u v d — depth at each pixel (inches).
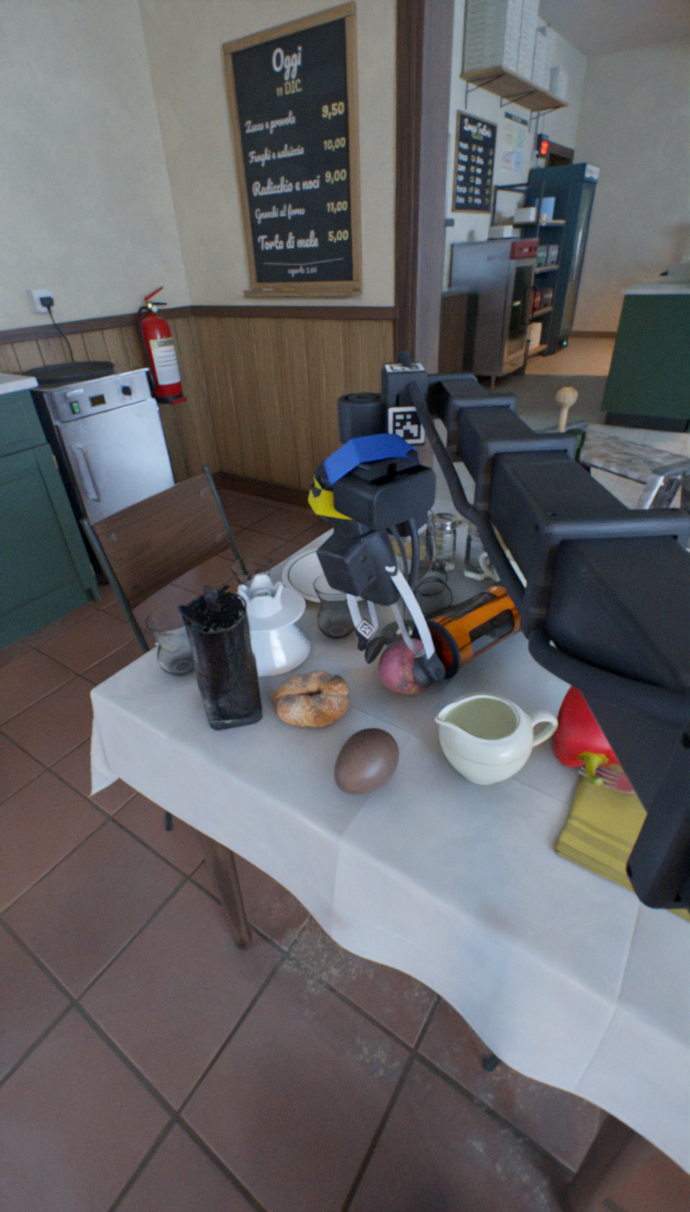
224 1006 41.34
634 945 17.03
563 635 7.79
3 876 51.03
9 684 74.64
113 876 50.51
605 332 302.81
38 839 54.16
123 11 87.52
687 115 246.08
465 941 18.55
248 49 82.14
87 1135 35.59
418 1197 32.58
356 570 19.87
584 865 19.19
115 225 95.67
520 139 219.82
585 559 7.25
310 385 105.42
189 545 48.83
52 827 55.25
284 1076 37.66
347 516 17.98
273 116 84.73
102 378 82.67
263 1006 41.24
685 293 138.67
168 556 47.07
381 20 71.58
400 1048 38.68
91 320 95.93
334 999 41.41
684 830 4.58
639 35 229.88
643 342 148.86
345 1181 33.27
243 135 88.87
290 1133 35.20
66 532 82.87
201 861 51.43
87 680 74.64
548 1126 34.89
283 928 45.91
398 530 21.89
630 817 20.70
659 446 145.07
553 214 236.79
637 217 272.42
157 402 107.40
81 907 48.21
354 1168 33.72
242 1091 37.08
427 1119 35.47
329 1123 35.52
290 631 29.25
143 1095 37.17
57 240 88.61
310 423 109.93
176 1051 39.11
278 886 48.99
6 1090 37.75
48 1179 33.95
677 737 5.11
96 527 40.87
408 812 21.42
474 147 190.47
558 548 7.80
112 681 28.99
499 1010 18.62
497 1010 18.69
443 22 72.32
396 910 20.22
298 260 93.82
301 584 35.81
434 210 83.11
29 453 75.19
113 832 54.42
